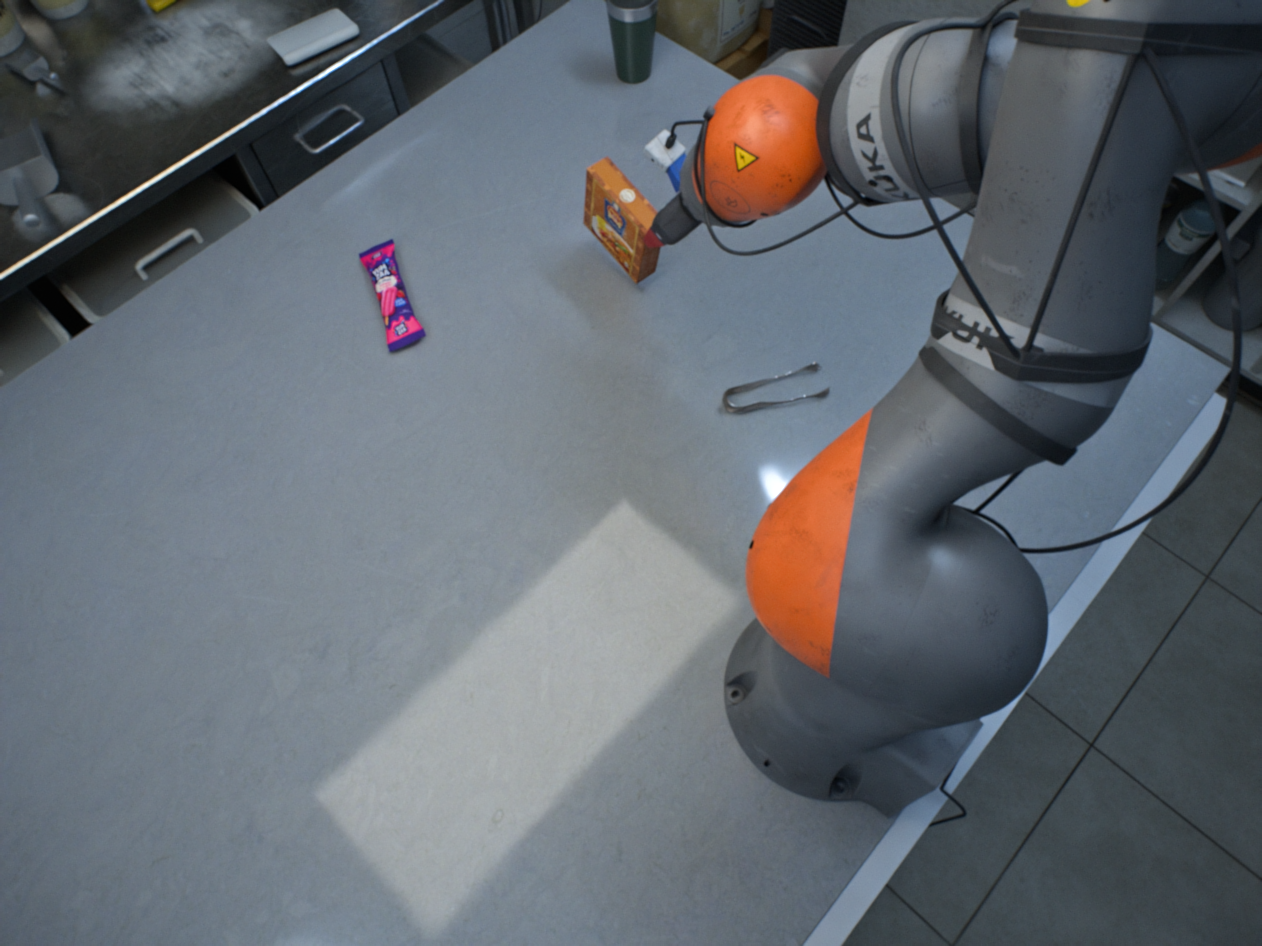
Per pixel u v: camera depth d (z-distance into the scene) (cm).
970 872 170.3
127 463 118.4
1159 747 180.3
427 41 214.5
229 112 148.3
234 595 109.2
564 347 125.6
